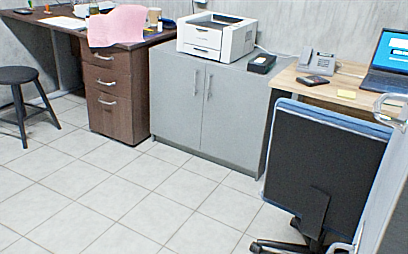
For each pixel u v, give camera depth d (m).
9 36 2.714
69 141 2.518
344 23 2.095
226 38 2.002
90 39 2.233
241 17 2.282
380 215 0.419
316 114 1.112
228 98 2.091
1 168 2.203
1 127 2.624
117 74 2.272
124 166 2.297
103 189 2.084
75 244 1.721
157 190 2.107
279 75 1.838
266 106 1.986
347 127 1.058
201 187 2.161
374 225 0.454
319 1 2.116
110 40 2.161
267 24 2.318
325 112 1.098
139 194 2.065
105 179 2.167
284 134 1.179
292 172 1.231
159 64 2.249
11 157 2.308
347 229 1.209
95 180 2.153
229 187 2.180
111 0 2.880
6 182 2.091
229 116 2.137
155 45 2.355
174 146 2.529
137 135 2.476
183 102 2.273
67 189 2.066
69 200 1.986
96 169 2.250
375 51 1.872
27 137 2.528
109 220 1.870
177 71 2.200
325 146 1.113
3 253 1.661
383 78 1.833
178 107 2.310
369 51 2.088
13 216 1.861
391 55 1.843
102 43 2.189
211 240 1.794
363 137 1.032
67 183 2.113
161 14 2.694
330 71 1.871
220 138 2.237
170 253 1.706
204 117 2.235
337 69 1.980
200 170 2.316
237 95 2.052
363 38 2.077
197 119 2.270
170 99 2.317
